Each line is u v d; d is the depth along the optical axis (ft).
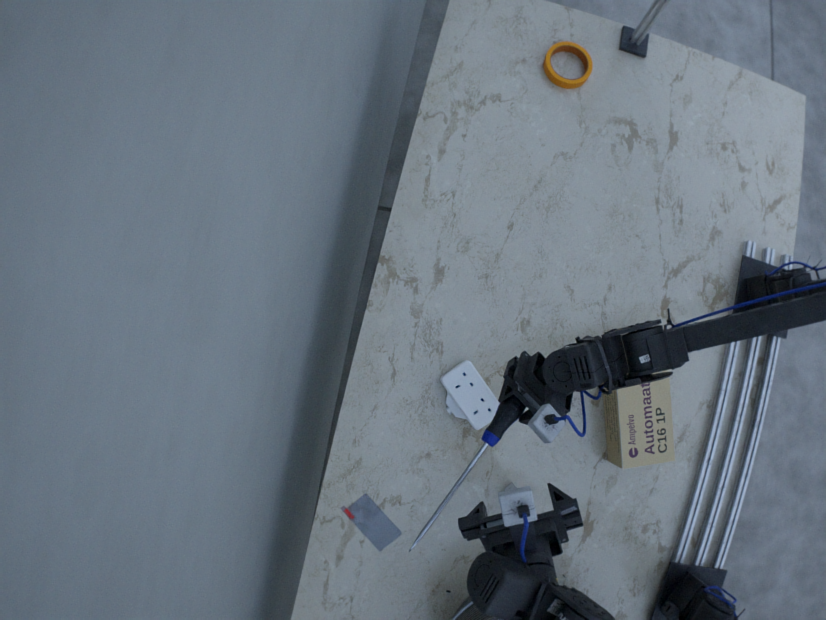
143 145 1.216
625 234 3.532
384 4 3.706
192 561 2.138
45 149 0.872
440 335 3.511
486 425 3.489
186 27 1.246
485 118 3.563
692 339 2.250
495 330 3.511
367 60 3.626
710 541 3.387
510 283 3.522
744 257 3.437
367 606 3.447
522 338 3.509
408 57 5.757
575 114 3.563
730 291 3.516
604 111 3.564
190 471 1.977
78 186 1.004
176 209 1.474
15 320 0.893
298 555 5.278
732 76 3.575
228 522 2.603
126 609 1.537
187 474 1.950
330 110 2.965
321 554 3.461
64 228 0.991
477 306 3.517
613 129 3.559
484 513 2.432
